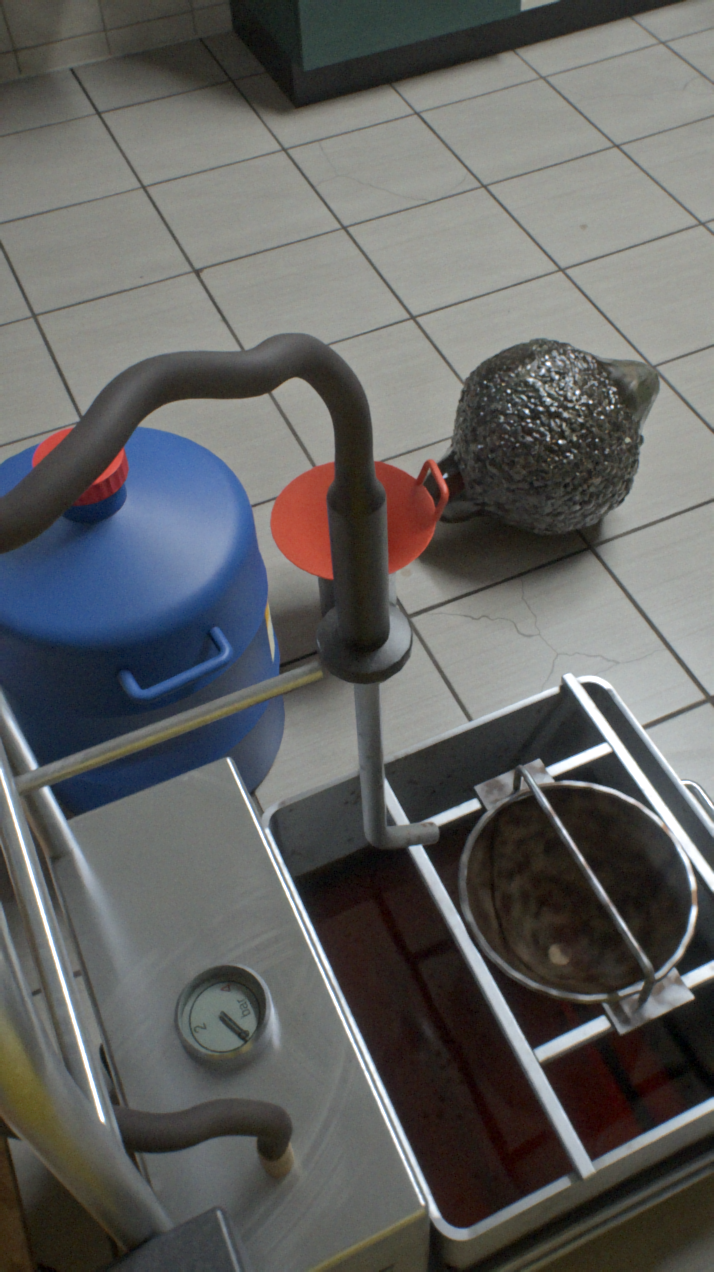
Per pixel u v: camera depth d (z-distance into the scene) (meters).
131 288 2.140
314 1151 0.790
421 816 1.222
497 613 1.653
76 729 1.256
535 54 2.617
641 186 2.295
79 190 2.332
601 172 2.329
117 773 1.321
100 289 2.137
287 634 1.638
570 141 2.400
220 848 0.929
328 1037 0.835
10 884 1.415
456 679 1.585
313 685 1.583
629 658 1.599
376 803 0.860
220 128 2.464
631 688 1.568
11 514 0.443
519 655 1.607
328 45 2.372
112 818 0.948
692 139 2.390
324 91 2.504
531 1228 0.998
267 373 0.494
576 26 2.659
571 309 2.070
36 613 1.147
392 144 2.412
